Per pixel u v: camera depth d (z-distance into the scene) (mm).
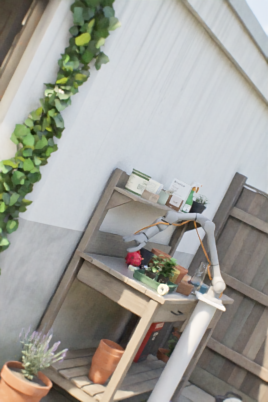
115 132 3717
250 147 5762
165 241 5060
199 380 5696
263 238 5654
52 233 3626
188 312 4219
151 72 3758
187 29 3889
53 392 4103
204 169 5083
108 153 3755
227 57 4536
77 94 3300
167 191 4256
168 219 4017
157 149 4254
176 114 4262
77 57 3204
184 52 3983
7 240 3278
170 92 4059
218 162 5268
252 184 6278
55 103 3201
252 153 5878
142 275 3815
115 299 3784
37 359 3530
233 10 4129
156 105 3982
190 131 4559
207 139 4873
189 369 4925
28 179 3242
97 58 3222
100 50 3226
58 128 3255
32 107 3219
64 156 3394
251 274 5654
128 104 3701
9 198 3229
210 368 5677
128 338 5135
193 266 5754
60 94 3187
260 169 6284
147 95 3837
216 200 5622
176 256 5405
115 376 3704
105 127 3604
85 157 3568
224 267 5749
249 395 5525
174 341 5360
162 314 3813
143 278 3813
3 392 3452
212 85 4531
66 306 4151
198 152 4839
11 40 3336
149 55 3657
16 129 3185
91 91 3339
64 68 3175
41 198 3386
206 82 4429
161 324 4817
